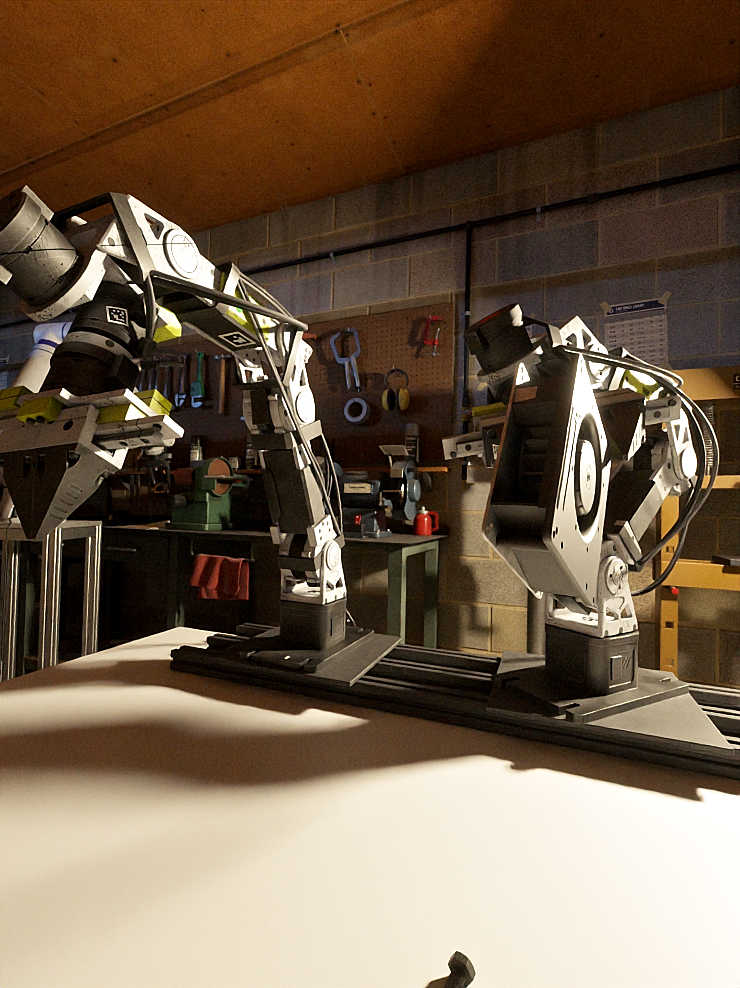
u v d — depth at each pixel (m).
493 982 0.248
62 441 0.321
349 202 2.327
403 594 1.584
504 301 2.016
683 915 0.293
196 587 2.636
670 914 0.293
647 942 0.274
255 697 0.612
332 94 1.785
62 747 0.476
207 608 2.601
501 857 0.338
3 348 3.412
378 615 2.201
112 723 0.530
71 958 0.256
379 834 0.359
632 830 0.371
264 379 0.623
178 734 0.509
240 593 1.800
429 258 2.154
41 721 0.531
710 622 1.694
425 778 0.436
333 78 1.718
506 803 0.401
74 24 1.546
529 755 0.482
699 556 1.714
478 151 2.052
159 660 0.748
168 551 1.982
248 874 0.317
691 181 1.759
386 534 1.804
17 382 1.716
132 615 2.825
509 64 1.649
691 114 1.765
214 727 0.527
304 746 0.489
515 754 0.483
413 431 2.057
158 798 0.397
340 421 2.282
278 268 2.459
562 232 1.932
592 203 1.891
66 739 0.492
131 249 0.372
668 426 0.616
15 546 1.690
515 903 0.299
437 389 2.098
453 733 0.526
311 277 2.401
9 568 1.676
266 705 0.588
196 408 2.643
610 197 1.850
